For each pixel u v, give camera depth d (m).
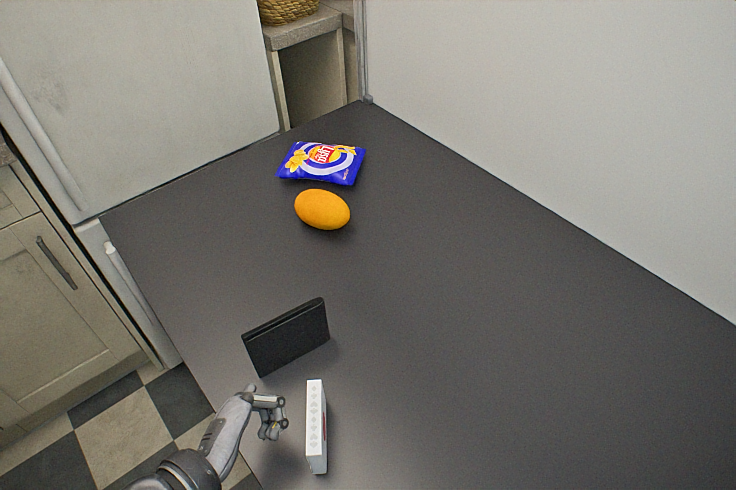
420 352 0.669
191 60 0.972
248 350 0.591
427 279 0.761
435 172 0.950
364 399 0.623
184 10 0.907
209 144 1.113
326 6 1.245
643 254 0.753
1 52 0.752
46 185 0.919
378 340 0.685
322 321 0.644
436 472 0.556
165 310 0.731
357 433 0.592
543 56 0.723
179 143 1.060
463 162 0.971
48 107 0.844
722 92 0.554
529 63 0.749
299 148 0.954
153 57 0.918
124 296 1.195
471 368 0.650
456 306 0.722
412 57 0.958
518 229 0.833
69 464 1.314
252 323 0.710
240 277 0.773
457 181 0.929
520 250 0.799
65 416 1.414
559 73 0.715
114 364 1.364
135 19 0.858
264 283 0.763
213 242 0.830
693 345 0.663
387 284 0.756
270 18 1.147
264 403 0.494
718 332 0.676
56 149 0.893
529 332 0.687
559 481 0.545
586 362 0.650
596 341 0.673
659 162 0.659
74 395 1.412
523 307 0.718
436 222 0.851
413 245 0.813
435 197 0.898
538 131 0.801
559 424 0.592
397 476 0.555
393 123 1.078
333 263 0.789
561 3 0.658
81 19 0.802
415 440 0.584
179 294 0.752
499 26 0.758
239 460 1.316
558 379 0.634
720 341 0.666
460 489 0.543
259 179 0.950
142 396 1.456
